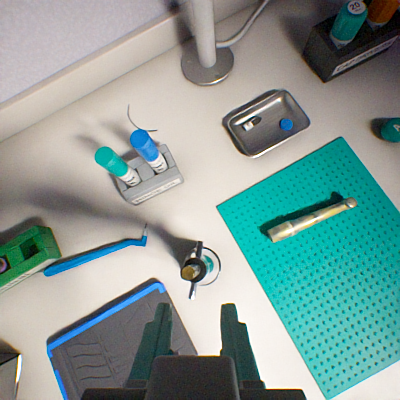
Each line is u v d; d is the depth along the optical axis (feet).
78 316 1.120
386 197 1.077
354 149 1.141
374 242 1.046
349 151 1.133
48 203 1.246
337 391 0.954
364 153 1.133
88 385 1.020
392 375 0.953
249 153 1.168
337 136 1.162
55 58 1.154
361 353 0.966
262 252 1.084
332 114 1.186
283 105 1.210
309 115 1.197
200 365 0.312
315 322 1.009
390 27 1.073
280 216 1.107
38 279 1.173
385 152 1.124
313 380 0.976
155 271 1.124
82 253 1.176
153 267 1.129
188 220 1.155
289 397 0.346
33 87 1.197
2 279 1.089
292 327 1.014
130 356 1.026
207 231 1.136
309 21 1.300
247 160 1.184
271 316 1.038
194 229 1.144
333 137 1.163
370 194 1.086
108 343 1.048
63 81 1.211
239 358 0.449
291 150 1.171
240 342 0.488
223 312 0.582
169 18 1.198
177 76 1.316
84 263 1.166
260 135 1.192
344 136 1.158
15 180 1.292
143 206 1.192
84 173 1.259
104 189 1.230
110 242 1.173
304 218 1.040
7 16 0.933
